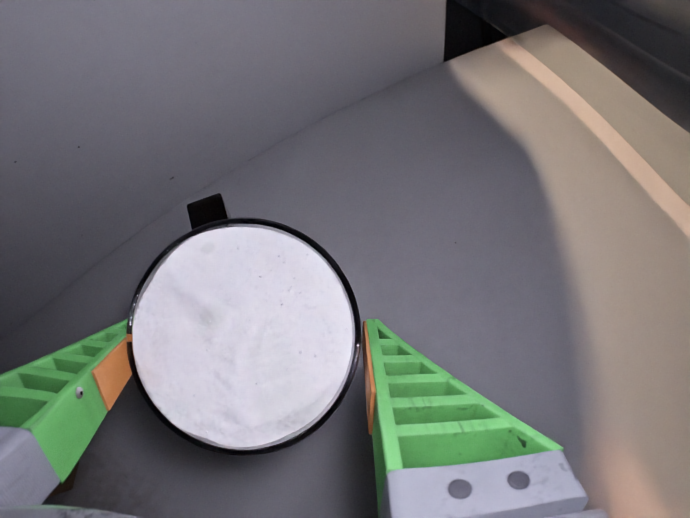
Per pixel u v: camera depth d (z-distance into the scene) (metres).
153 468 0.289
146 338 0.106
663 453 0.231
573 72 0.374
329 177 0.363
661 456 0.230
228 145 0.356
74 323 0.354
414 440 0.071
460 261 0.316
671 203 0.300
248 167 0.383
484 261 0.312
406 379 0.090
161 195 0.359
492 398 0.274
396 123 0.375
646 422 0.241
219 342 0.110
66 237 0.319
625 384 0.255
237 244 0.120
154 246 0.369
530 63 0.385
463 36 0.771
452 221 0.329
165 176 0.341
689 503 0.219
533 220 0.318
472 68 0.391
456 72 0.391
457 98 0.377
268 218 0.358
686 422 0.235
